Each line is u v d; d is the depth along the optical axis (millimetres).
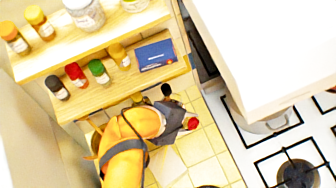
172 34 1431
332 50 868
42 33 1093
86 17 1060
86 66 1384
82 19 1062
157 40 1380
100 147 1178
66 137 1588
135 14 1122
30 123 1266
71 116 1325
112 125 1218
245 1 910
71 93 1355
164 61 1319
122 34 1106
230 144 1676
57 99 1355
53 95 1363
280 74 867
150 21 1107
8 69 1297
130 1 1084
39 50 1126
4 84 1196
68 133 1710
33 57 1121
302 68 873
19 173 1031
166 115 1273
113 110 1674
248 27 886
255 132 1612
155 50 1328
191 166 1624
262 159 1617
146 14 1116
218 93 1766
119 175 1071
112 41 1113
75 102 1341
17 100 1243
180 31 1442
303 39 857
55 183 1250
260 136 1670
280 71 863
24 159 1100
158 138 1257
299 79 886
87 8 1047
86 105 1331
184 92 1744
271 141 1655
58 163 1360
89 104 1331
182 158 1641
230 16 902
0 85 1163
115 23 1121
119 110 1690
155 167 1597
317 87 927
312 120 1661
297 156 1618
